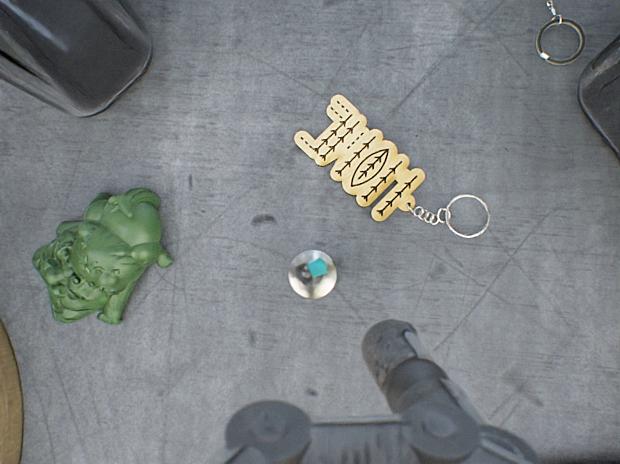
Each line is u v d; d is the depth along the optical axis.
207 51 0.383
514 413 0.348
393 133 0.368
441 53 0.370
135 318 0.373
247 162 0.375
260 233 0.370
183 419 0.365
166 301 0.372
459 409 0.109
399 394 0.137
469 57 0.368
